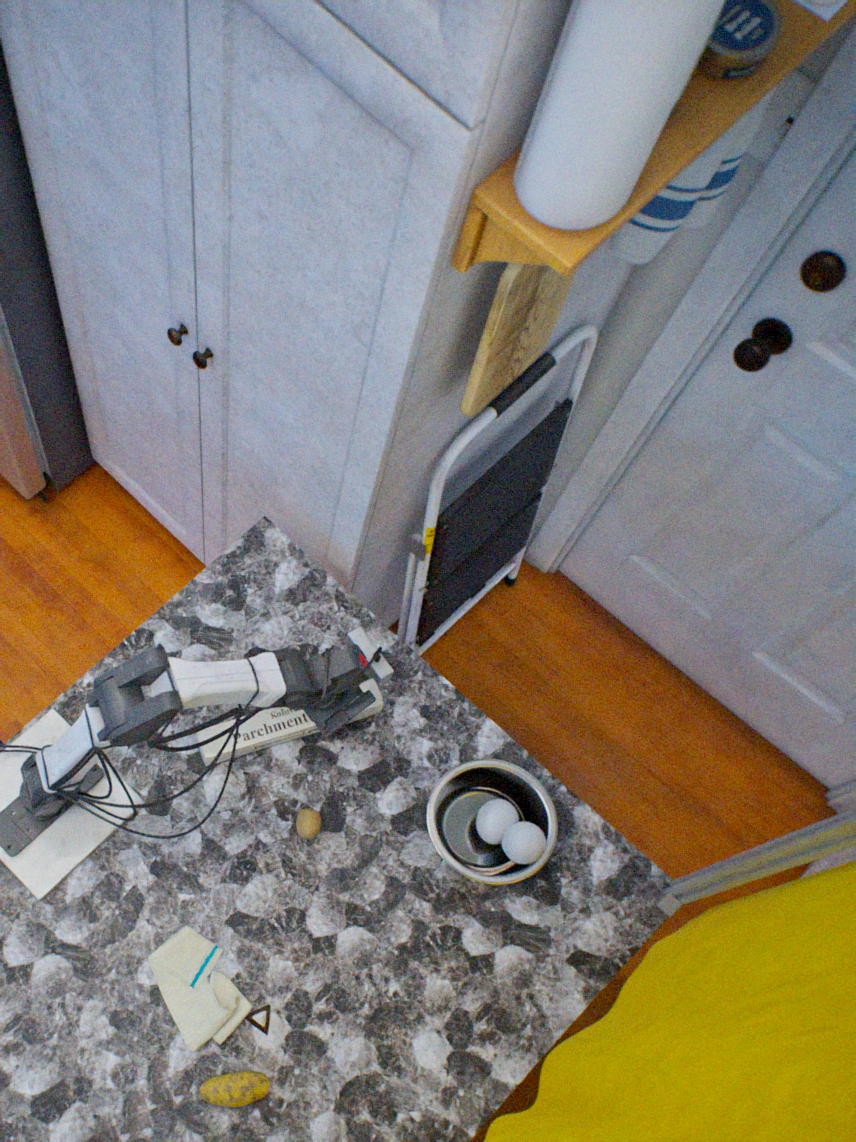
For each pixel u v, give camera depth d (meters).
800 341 1.792
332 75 1.181
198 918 1.723
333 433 1.694
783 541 2.117
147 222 1.695
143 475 2.506
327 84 1.205
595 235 1.163
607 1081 1.371
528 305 1.455
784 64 1.225
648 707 2.610
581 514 2.443
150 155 1.564
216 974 1.688
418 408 1.578
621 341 2.036
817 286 1.695
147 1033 1.669
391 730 1.825
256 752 1.809
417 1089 1.650
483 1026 1.680
